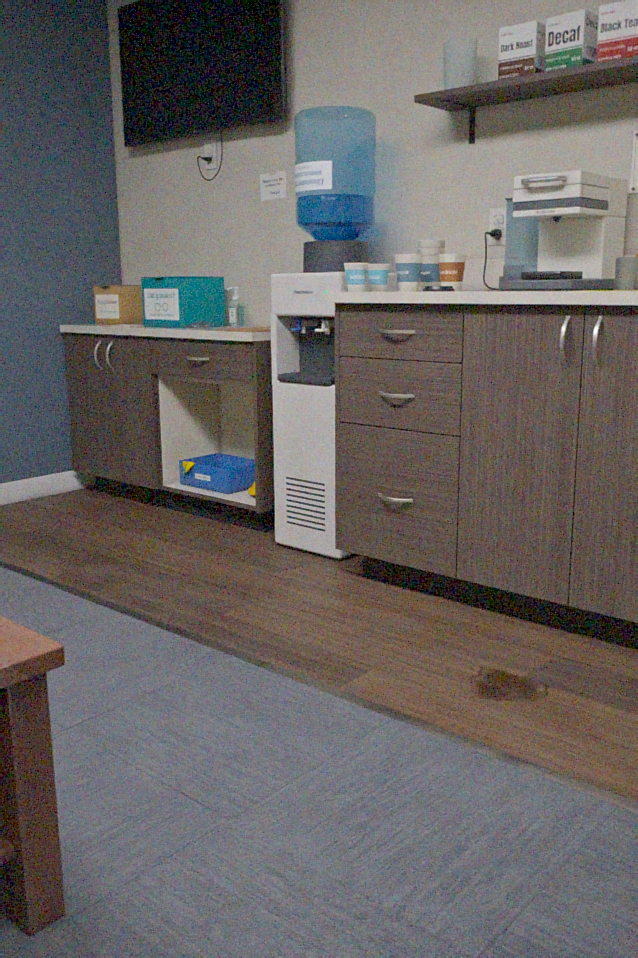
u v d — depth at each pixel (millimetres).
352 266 2543
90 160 3877
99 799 1588
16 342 3727
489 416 2313
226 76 3335
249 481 3493
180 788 1621
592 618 2302
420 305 2398
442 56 2805
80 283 3923
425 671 2109
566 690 2005
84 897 1332
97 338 3680
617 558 2142
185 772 1675
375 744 1773
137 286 3814
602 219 2363
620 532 2126
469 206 2830
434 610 2506
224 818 1531
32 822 1226
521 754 1732
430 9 2805
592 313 2082
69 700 1971
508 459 2297
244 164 3452
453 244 2892
